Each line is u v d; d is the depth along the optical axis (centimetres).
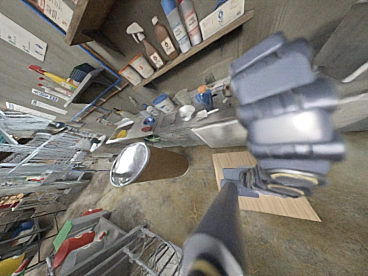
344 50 36.8
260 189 18.5
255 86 8.2
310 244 63.5
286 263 63.6
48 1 36.5
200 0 42.0
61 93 90.9
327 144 6.6
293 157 8.2
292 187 11.6
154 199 138.5
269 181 13.3
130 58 65.7
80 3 33.8
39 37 56.1
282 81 7.0
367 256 53.6
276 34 8.9
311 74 6.1
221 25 41.5
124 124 162.6
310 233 65.7
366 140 77.4
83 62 69.2
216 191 107.1
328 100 5.7
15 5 44.9
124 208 155.1
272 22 47.7
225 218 9.9
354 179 69.7
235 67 10.7
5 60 69.5
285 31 50.6
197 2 42.5
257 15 45.6
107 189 207.4
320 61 45.5
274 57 7.5
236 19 38.8
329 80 5.6
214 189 109.2
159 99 91.6
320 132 6.4
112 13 46.4
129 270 94.7
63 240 114.3
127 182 69.0
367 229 57.7
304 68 6.3
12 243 209.4
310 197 74.4
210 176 119.6
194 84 84.7
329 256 58.4
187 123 75.2
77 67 62.4
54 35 55.0
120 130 172.3
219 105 69.3
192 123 72.2
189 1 37.3
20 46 60.6
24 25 51.4
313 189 75.9
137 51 61.5
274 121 7.6
